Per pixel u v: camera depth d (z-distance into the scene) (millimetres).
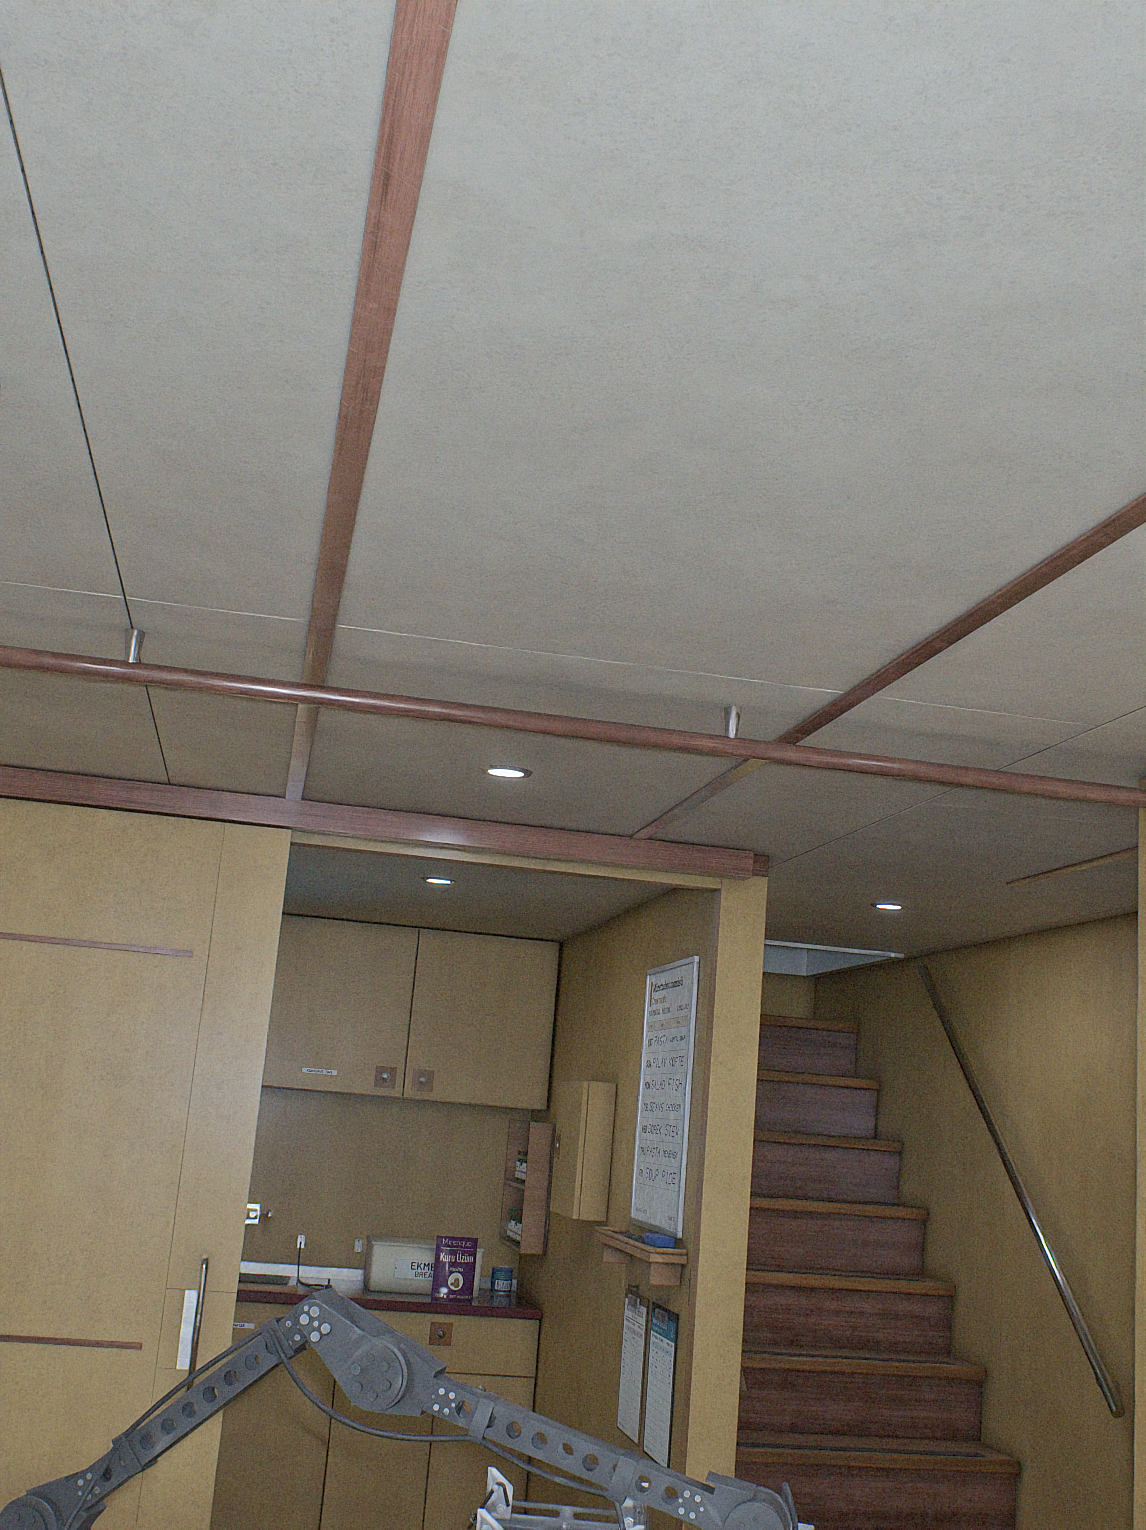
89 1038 3075
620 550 1685
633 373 1286
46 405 1439
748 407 1329
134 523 1724
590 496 1546
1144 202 1000
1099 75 886
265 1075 5143
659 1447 3533
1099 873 3331
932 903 3922
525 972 5367
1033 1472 3935
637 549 1678
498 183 1038
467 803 3137
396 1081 5217
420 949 5316
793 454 1413
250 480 1576
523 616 1935
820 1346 4395
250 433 1464
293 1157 5444
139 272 1189
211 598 1965
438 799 3121
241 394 1384
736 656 2026
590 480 1508
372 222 1085
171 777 3122
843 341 1206
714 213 1052
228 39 917
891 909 4044
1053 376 1233
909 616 1818
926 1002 4909
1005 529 1542
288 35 909
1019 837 3024
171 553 1811
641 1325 3804
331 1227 5422
